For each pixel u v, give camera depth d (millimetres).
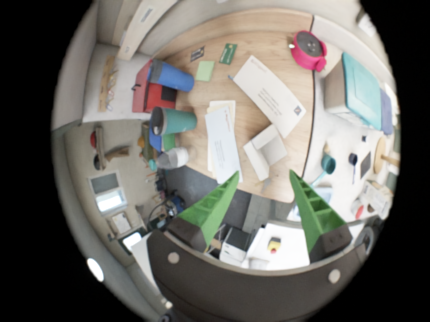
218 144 376
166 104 425
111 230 691
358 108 73
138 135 1729
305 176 251
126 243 1000
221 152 373
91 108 176
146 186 1966
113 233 715
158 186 2014
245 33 295
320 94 211
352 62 61
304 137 250
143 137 1675
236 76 320
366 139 94
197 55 398
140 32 175
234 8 204
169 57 500
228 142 357
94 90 173
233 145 350
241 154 345
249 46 297
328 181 208
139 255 803
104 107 256
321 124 219
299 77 238
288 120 268
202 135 411
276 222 419
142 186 1851
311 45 167
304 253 298
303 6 104
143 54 410
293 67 242
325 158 203
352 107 83
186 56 430
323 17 88
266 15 192
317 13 92
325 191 197
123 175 1375
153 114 284
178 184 1963
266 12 180
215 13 232
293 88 252
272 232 406
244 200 1323
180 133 472
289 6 132
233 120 347
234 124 348
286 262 351
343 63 81
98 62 142
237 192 1362
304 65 214
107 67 209
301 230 330
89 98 150
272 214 500
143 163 1895
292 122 263
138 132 1721
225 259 1128
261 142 226
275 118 284
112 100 304
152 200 2119
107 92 252
